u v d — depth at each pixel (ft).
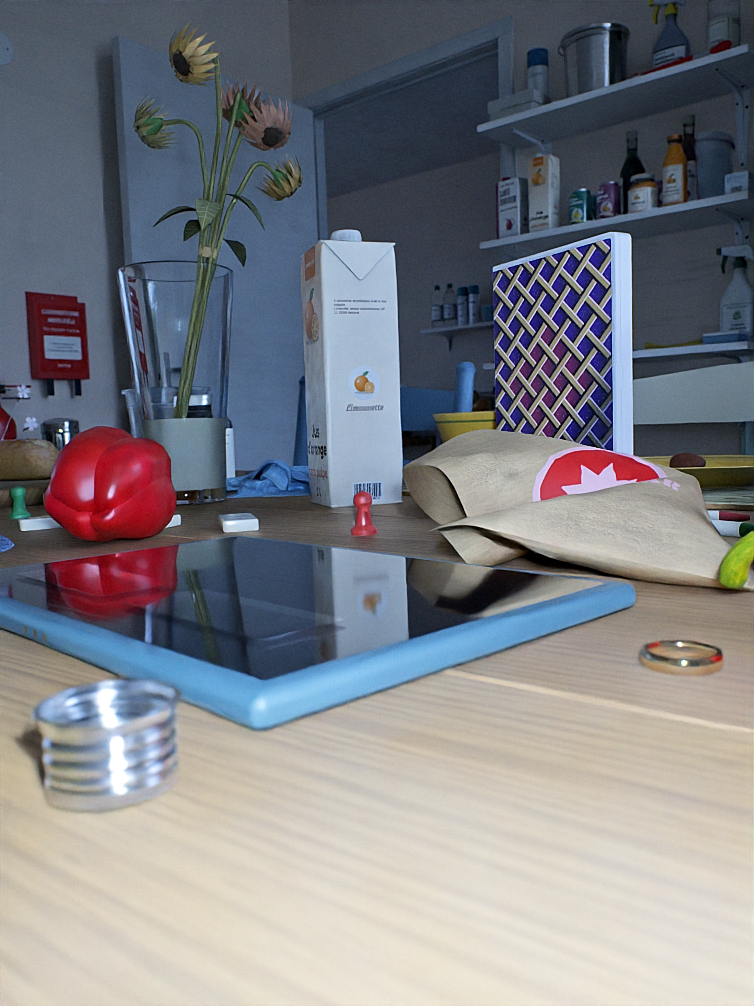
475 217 16.895
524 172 8.887
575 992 0.338
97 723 0.503
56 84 8.497
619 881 0.418
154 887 0.427
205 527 1.997
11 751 0.619
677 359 7.882
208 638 0.799
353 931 0.384
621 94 7.431
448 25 9.326
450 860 0.444
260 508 2.420
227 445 3.224
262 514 2.251
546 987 0.342
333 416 2.336
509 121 8.034
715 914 0.388
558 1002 0.333
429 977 0.351
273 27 10.660
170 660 0.732
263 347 10.154
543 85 8.413
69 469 1.658
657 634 0.883
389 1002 0.336
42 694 0.753
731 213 7.208
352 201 18.916
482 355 17.075
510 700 0.692
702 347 7.062
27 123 8.282
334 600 0.953
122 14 9.037
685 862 0.433
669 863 0.433
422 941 0.375
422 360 18.055
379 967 0.358
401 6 9.708
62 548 1.717
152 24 9.322
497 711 0.667
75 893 0.424
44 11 8.380
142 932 0.389
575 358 1.960
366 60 10.102
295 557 1.276
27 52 8.261
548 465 1.446
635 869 0.428
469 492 1.427
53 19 8.453
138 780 0.518
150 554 1.361
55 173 8.517
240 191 2.513
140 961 0.368
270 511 2.324
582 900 0.403
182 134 9.136
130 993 0.347
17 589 1.091
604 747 0.587
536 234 7.956
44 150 8.422
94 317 8.892
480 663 0.801
